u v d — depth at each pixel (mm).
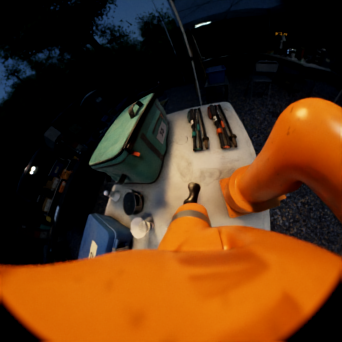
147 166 310
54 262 974
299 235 277
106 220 312
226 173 274
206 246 64
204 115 456
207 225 107
